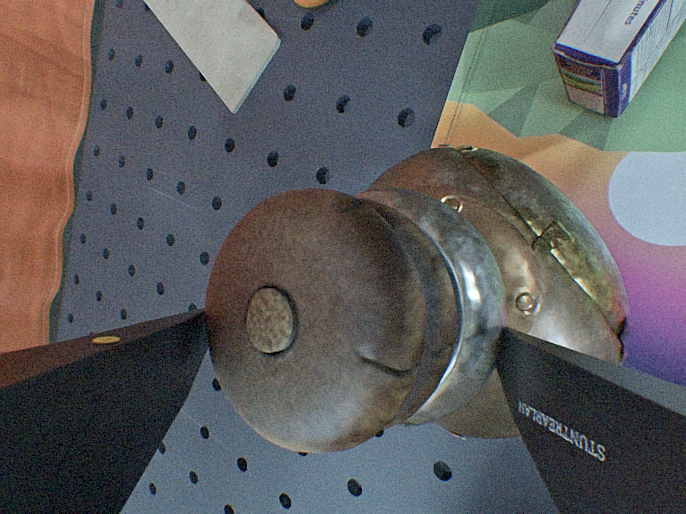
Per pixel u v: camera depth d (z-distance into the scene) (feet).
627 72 0.543
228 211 1.215
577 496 0.238
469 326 0.328
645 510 0.194
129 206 1.472
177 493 1.398
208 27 1.207
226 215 1.220
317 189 0.290
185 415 1.358
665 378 0.686
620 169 0.706
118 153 1.494
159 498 1.452
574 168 0.742
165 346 0.280
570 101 0.736
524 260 0.429
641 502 0.196
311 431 0.264
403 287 0.246
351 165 0.992
